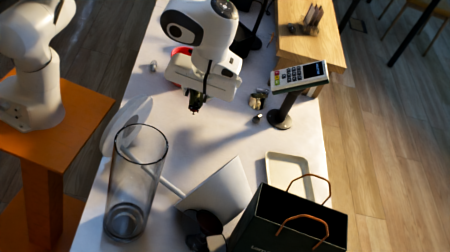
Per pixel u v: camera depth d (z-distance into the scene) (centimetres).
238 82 112.5
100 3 310.2
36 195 153.1
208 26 96.7
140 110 105.9
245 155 124.9
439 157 303.9
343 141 285.4
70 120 130.1
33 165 140.3
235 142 127.2
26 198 156.4
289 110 134.9
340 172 264.9
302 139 136.6
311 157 132.2
